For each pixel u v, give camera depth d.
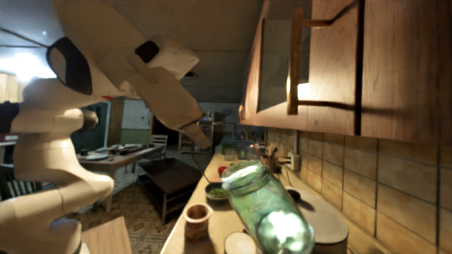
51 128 0.380
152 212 1.448
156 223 1.296
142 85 0.098
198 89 2.729
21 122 0.333
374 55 0.098
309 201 0.378
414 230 0.291
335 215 0.341
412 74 0.077
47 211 0.310
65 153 0.399
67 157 0.397
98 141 3.703
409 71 0.078
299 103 0.143
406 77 0.079
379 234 0.356
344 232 0.290
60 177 0.367
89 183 0.391
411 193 0.299
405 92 0.079
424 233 0.276
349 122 0.115
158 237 1.143
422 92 0.072
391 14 0.089
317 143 0.632
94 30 0.148
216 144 4.297
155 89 0.098
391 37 0.088
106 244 0.488
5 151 2.115
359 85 0.111
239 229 0.459
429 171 0.275
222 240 0.414
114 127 4.166
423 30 0.073
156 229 1.225
